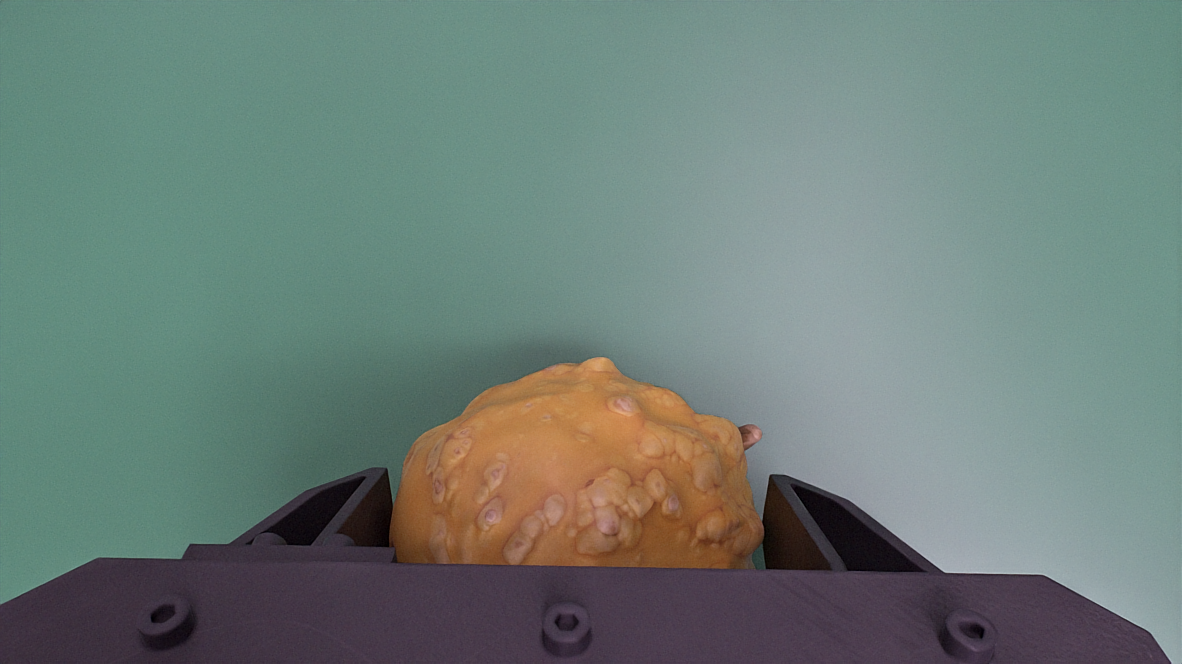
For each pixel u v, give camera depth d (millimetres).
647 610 81
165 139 240
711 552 143
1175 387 189
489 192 223
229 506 212
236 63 243
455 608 81
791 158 214
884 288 203
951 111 211
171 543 212
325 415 214
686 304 208
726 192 214
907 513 190
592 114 224
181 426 219
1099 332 194
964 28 215
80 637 77
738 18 225
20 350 231
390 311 219
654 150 219
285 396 217
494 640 77
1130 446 187
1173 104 204
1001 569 185
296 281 224
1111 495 185
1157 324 192
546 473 134
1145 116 204
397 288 220
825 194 210
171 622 76
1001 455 190
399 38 237
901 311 201
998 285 199
